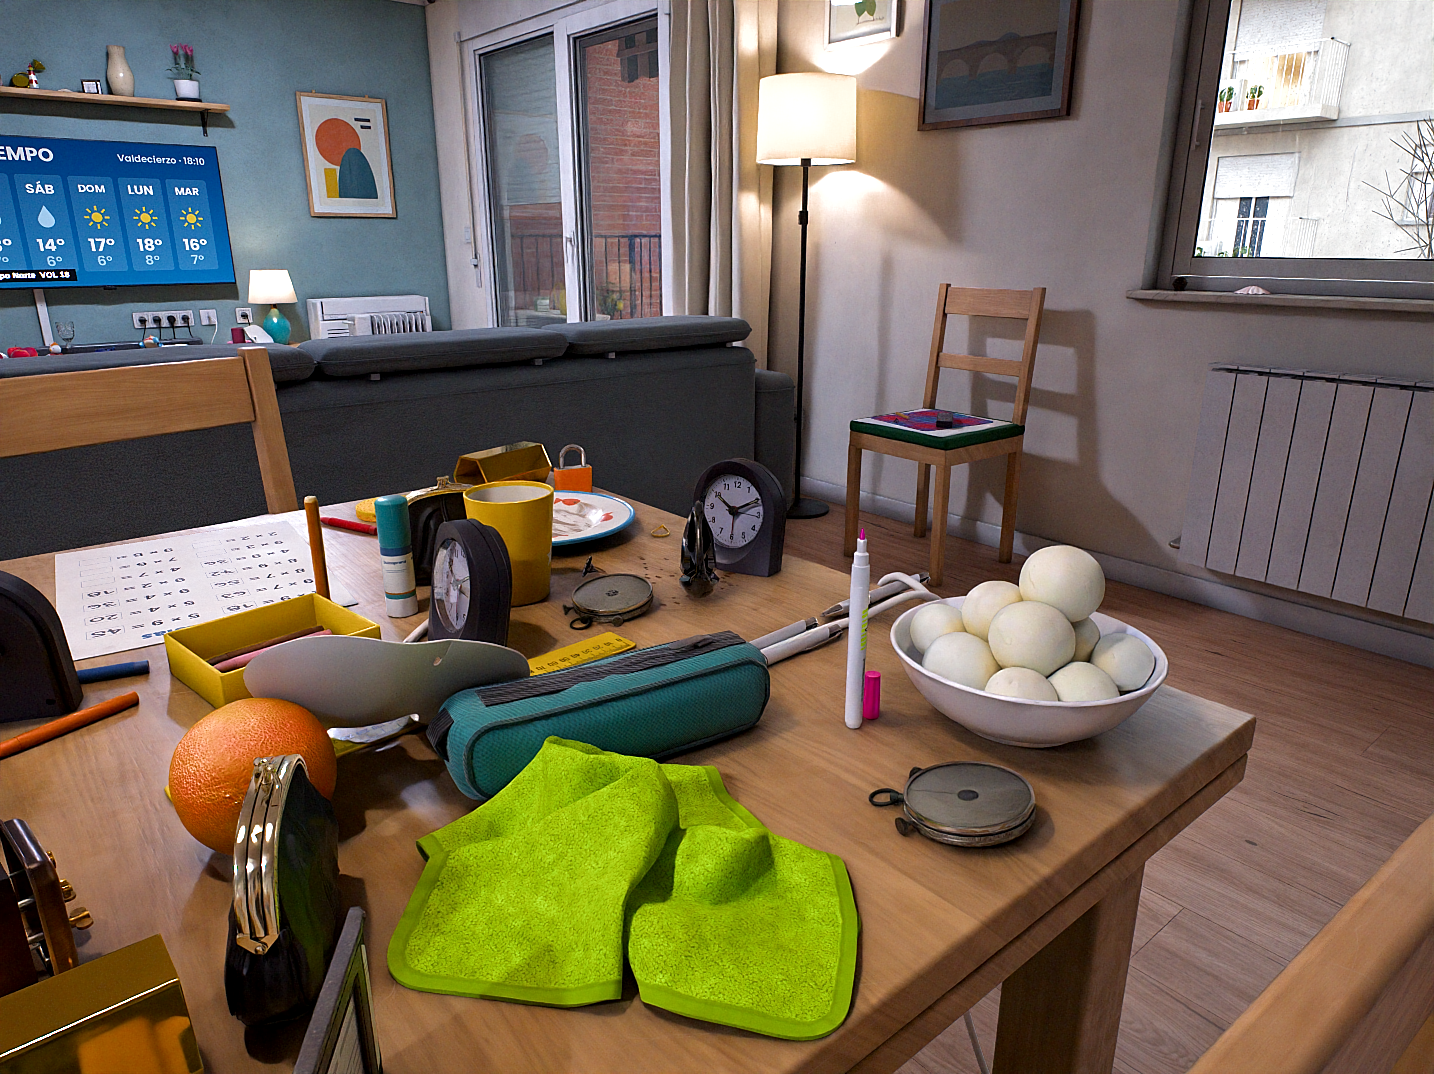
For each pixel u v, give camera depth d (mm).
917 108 3254
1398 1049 274
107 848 473
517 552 765
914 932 415
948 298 3215
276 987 348
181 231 5147
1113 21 2701
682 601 796
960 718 554
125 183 4936
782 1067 348
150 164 4987
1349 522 2385
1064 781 531
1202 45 2619
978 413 3303
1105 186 2810
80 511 2041
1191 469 2777
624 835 424
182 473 2152
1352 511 2375
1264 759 1978
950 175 3205
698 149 3784
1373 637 2487
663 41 4155
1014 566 3148
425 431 2505
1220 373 2552
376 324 5539
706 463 3170
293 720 465
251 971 346
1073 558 561
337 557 906
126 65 4802
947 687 539
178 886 445
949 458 2847
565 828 438
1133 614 2744
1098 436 2979
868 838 480
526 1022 368
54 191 4754
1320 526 2437
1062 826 490
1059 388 3050
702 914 403
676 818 469
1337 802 1827
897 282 3461
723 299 3852
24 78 4615
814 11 3512
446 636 687
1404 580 2318
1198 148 2679
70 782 530
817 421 3911
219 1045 357
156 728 589
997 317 3173
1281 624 2657
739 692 563
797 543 3387
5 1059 289
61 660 596
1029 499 3214
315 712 503
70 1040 299
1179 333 2728
